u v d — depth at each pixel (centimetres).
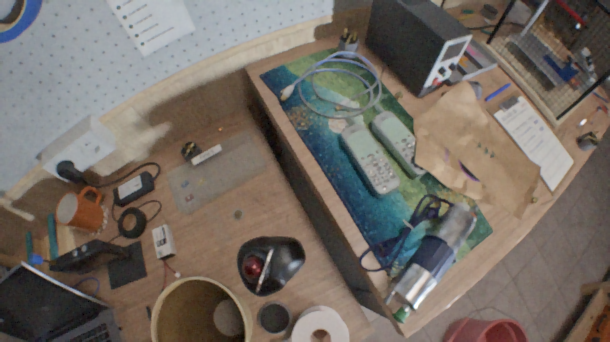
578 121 47.8
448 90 48.0
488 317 107.9
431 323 108.2
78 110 34.1
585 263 115.3
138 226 46.9
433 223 37.7
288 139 43.0
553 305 107.6
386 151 42.2
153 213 50.3
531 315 106.6
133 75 36.5
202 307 40.1
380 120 41.6
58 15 19.9
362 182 40.1
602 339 72.2
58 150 33.6
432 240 32.1
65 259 30.6
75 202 44.8
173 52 37.7
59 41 22.8
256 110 63.9
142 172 50.7
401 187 39.8
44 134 32.0
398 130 41.0
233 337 41.3
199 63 42.8
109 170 50.6
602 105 51.6
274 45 48.6
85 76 30.3
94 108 36.2
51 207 45.6
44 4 17.2
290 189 52.6
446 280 34.8
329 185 40.0
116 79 34.9
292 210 51.0
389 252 32.7
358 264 37.9
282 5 40.8
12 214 37.2
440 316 109.2
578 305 106.0
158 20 30.9
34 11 14.1
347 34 47.7
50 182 40.5
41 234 47.2
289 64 49.4
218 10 35.6
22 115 26.0
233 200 51.6
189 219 50.0
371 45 49.5
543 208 38.9
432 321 108.5
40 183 38.5
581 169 140.5
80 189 48.5
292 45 50.9
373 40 48.0
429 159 38.6
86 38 25.7
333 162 41.1
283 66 49.1
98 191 47.0
